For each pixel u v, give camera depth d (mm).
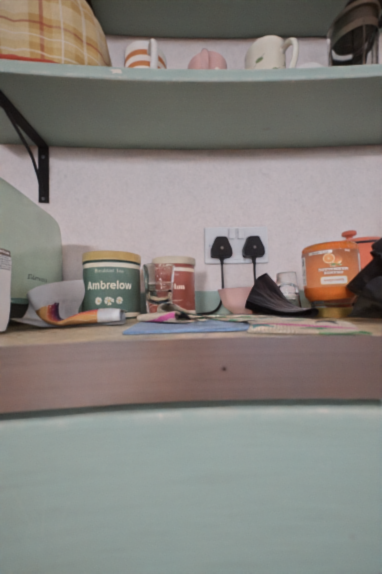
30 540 142
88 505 144
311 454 150
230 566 144
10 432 146
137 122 579
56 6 497
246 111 555
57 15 494
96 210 655
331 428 152
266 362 154
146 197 663
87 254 499
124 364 151
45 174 654
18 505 143
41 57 481
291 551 145
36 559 141
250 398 152
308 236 668
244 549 145
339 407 154
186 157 676
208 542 144
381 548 147
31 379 149
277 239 664
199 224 661
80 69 476
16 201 385
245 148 677
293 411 152
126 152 672
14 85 497
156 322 294
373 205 680
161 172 670
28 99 526
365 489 149
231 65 702
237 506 146
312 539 146
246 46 707
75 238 647
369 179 686
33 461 145
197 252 654
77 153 667
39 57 481
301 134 634
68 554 142
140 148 668
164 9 642
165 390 151
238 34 697
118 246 649
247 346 155
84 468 145
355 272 388
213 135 624
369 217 677
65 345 151
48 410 159
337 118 590
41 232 448
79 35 508
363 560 146
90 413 151
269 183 677
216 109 547
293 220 670
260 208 670
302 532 146
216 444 149
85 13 523
